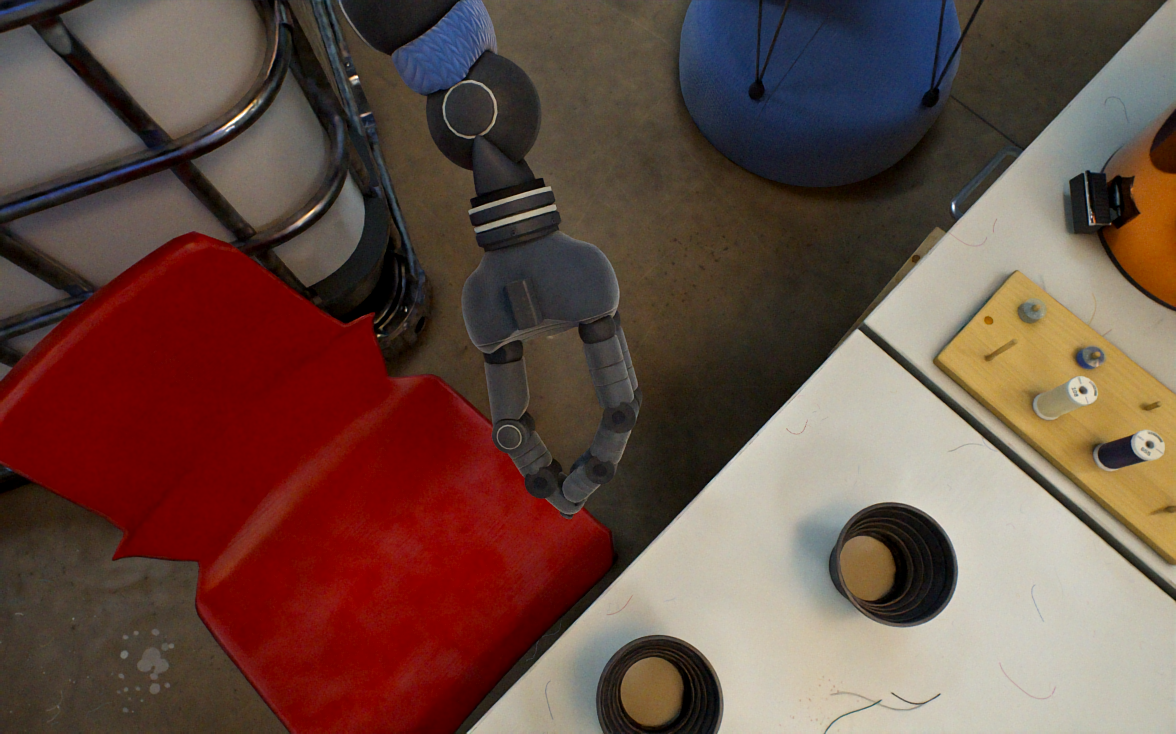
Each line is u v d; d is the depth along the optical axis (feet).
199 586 3.113
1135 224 2.308
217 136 2.641
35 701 4.448
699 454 4.751
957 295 2.426
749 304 5.022
